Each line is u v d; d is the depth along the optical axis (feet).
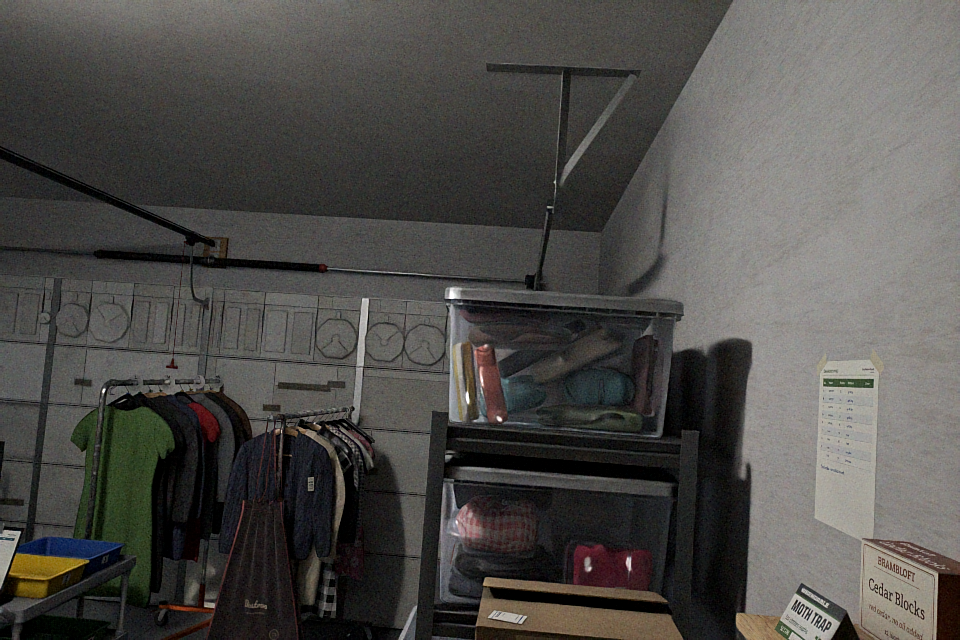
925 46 3.379
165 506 13.495
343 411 16.320
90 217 18.911
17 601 9.370
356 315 18.148
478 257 18.222
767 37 5.766
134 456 12.826
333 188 15.516
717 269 6.801
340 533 14.360
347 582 17.664
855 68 4.114
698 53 8.038
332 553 13.651
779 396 4.960
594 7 7.211
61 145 13.685
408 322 18.051
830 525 4.029
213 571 17.869
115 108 11.329
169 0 7.703
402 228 18.393
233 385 18.180
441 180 14.218
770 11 5.734
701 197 7.641
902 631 2.702
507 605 4.494
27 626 11.164
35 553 11.229
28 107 11.589
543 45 8.117
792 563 4.537
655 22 7.421
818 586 4.137
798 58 5.038
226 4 7.700
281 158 13.480
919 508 3.168
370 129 11.448
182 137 12.609
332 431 14.865
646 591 5.017
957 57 3.113
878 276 3.680
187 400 15.288
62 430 18.361
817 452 4.269
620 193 14.217
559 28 7.696
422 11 7.544
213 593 17.829
